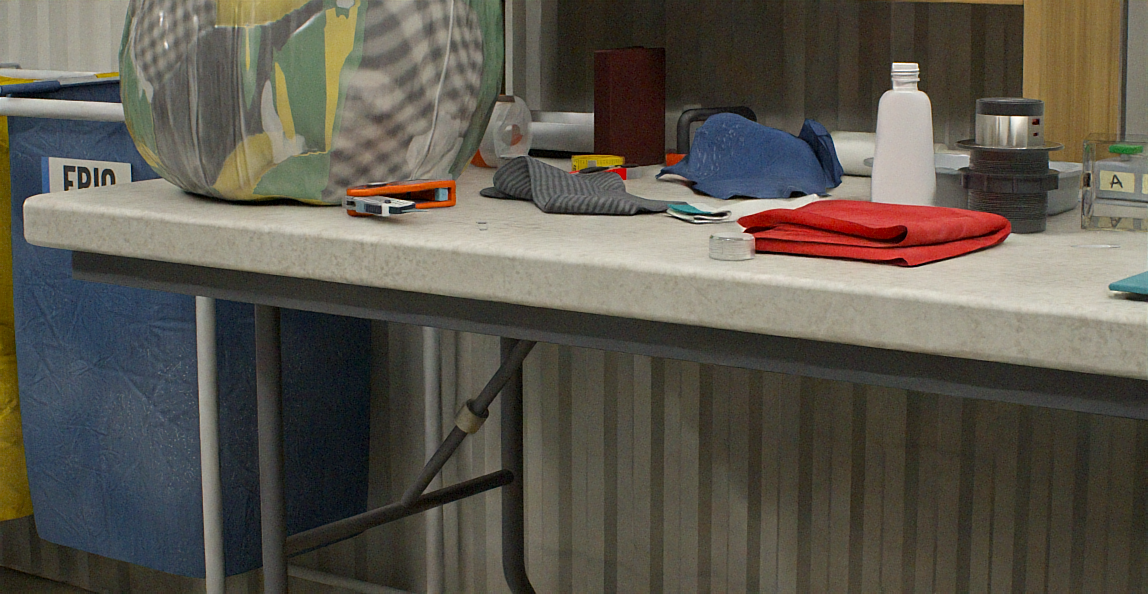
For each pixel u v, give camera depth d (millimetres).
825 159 2117
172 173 2044
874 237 1683
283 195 1979
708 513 2614
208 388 2425
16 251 2658
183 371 2509
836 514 2500
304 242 1855
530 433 2759
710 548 2622
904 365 1580
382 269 1808
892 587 2469
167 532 2566
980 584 2417
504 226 1858
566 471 2727
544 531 2750
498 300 1744
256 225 1888
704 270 1629
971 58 2327
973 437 2398
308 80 1946
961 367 1553
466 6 2018
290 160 1966
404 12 1962
